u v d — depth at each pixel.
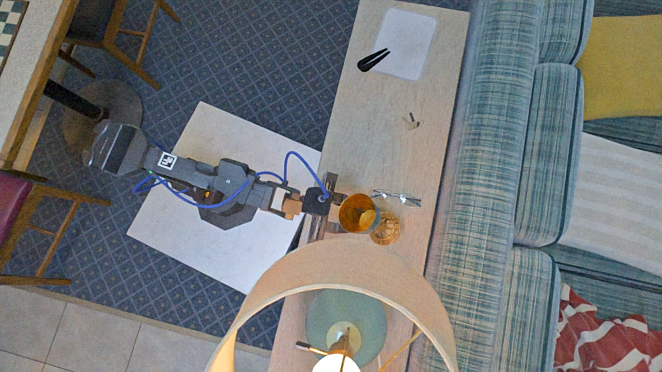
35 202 1.387
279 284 0.357
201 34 1.946
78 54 1.969
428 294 0.451
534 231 0.812
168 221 1.066
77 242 1.750
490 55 0.902
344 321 0.592
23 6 1.139
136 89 1.902
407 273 0.460
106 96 1.870
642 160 1.109
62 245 1.752
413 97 0.967
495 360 0.767
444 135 0.940
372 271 0.381
